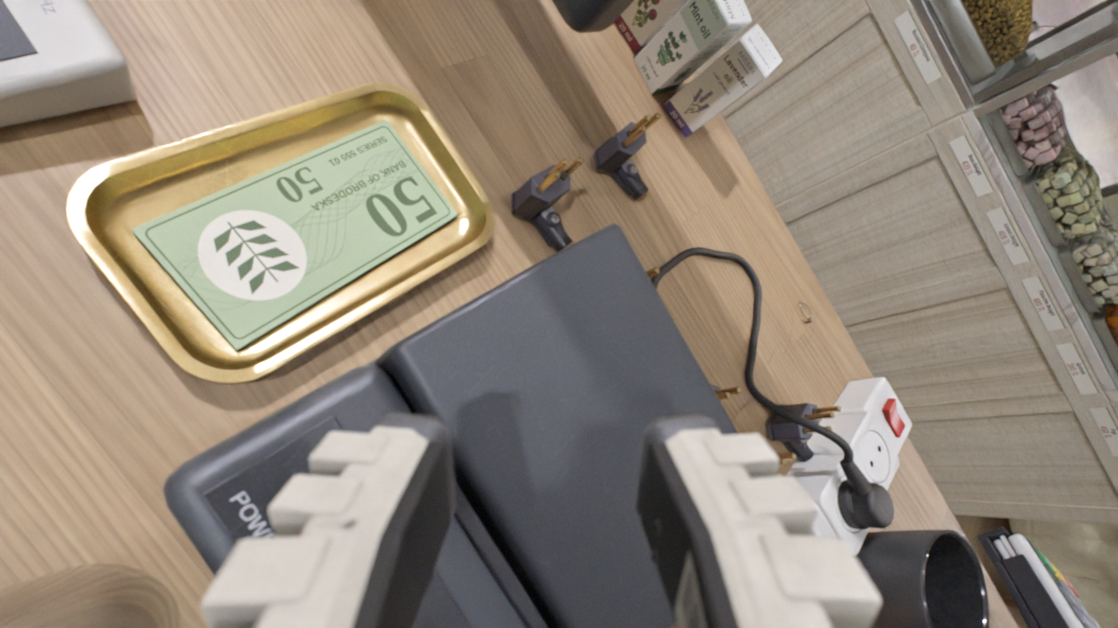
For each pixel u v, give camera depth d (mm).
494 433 172
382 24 320
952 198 1270
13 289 207
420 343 167
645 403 200
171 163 235
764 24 1394
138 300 214
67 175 224
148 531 211
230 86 266
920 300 1438
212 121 258
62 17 208
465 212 317
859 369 510
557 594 173
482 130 341
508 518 170
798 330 473
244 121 251
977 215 1248
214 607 57
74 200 210
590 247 209
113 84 222
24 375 203
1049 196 1200
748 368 413
